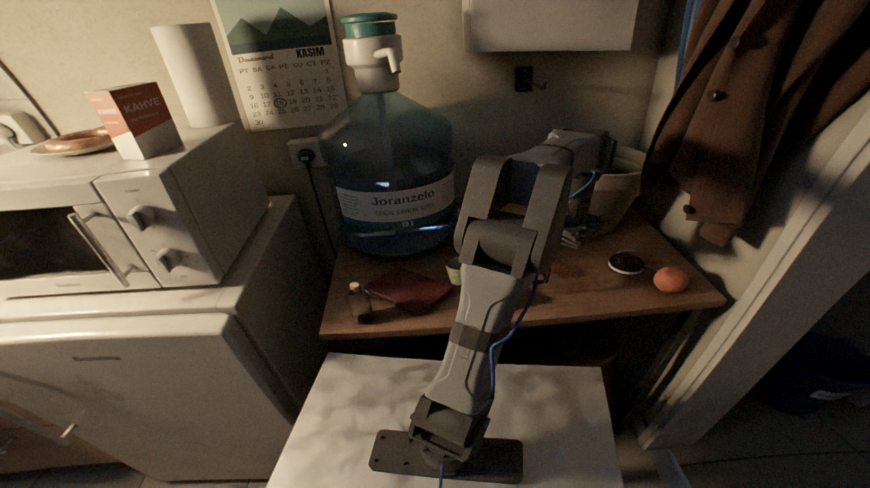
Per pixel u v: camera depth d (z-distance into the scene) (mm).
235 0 745
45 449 937
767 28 441
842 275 617
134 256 627
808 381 1054
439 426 439
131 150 589
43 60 798
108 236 596
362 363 680
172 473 1016
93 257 633
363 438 551
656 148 639
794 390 1101
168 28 631
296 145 940
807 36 441
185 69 680
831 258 586
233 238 751
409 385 635
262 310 756
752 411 1191
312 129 957
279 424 819
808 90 514
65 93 845
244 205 813
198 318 627
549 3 682
